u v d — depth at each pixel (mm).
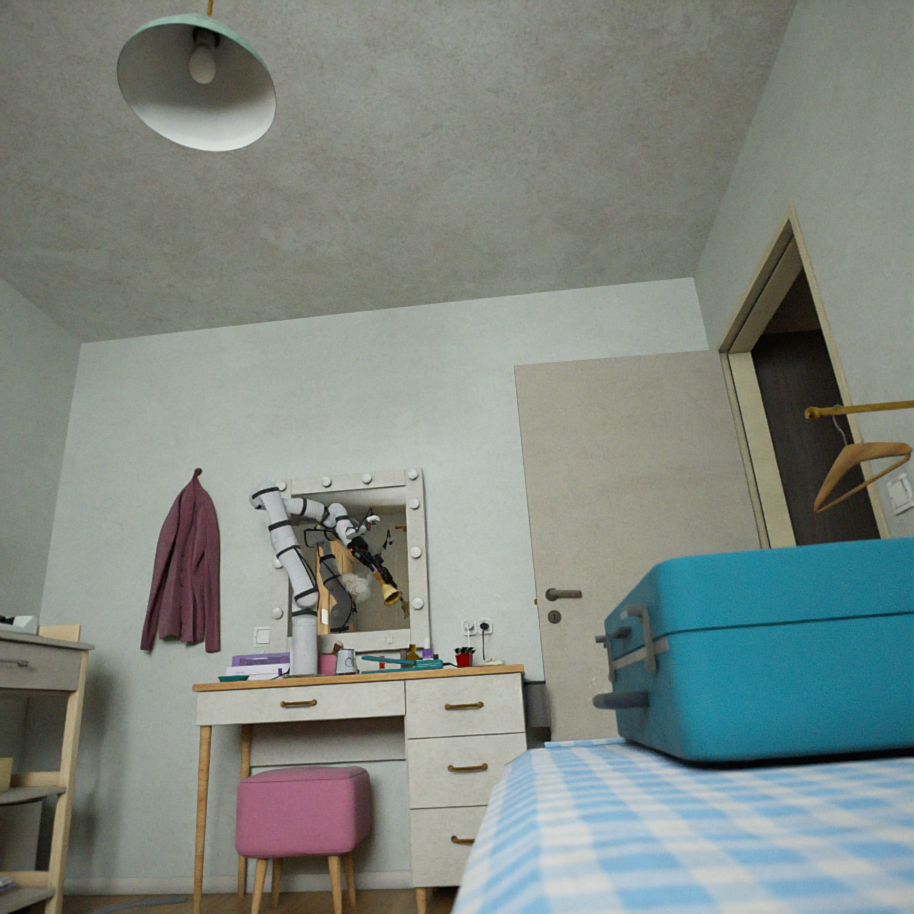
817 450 2944
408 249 2886
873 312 1690
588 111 2251
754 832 312
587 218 2762
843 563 544
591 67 2090
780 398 3045
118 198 2494
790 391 3051
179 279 2982
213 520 2955
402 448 3041
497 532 2864
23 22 1829
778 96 2098
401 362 3193
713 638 535
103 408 3277
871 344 1714
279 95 2122
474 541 2860
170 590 2826
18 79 1995
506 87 2145
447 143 2350
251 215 2630
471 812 2096
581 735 2392
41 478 3038
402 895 2341
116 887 2521
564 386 2869
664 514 2649
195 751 2679
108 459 3176
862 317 1745
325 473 3037
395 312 3292
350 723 2618
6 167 2313
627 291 3201
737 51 2057
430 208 2656
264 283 3050
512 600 2759
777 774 487
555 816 387
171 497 3074
